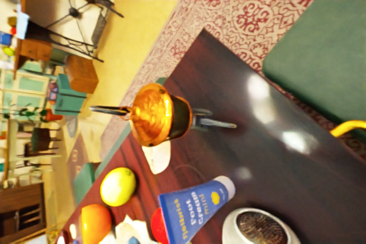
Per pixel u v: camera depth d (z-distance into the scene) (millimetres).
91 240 375
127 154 411
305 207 171
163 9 1255
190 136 279
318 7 308
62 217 2782
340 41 282
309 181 170
